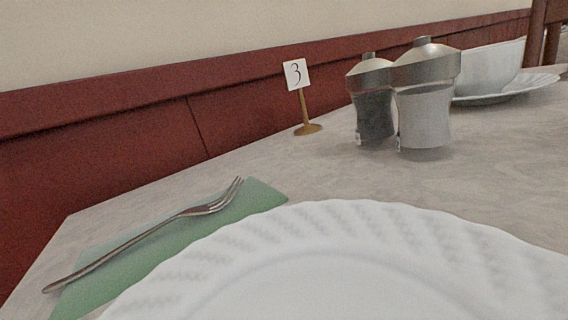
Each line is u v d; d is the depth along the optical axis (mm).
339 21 512
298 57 446
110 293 126
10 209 265
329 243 107
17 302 140
